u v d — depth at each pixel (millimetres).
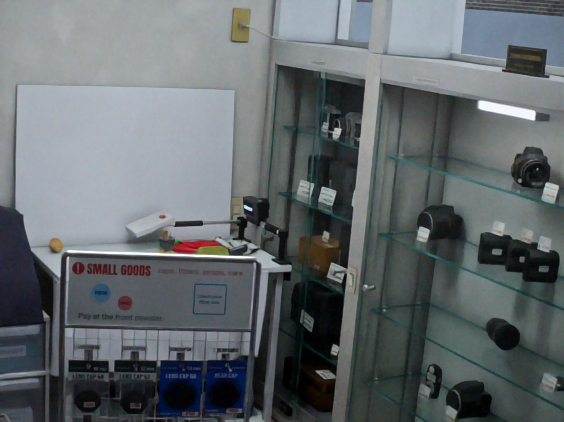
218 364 1965
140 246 3287
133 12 3198
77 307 1913
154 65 3280
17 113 3062
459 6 3020
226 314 1975
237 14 3387
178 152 3374
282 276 3217
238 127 3499
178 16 3283
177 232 3416
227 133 3461
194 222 3360
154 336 3010
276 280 3211
